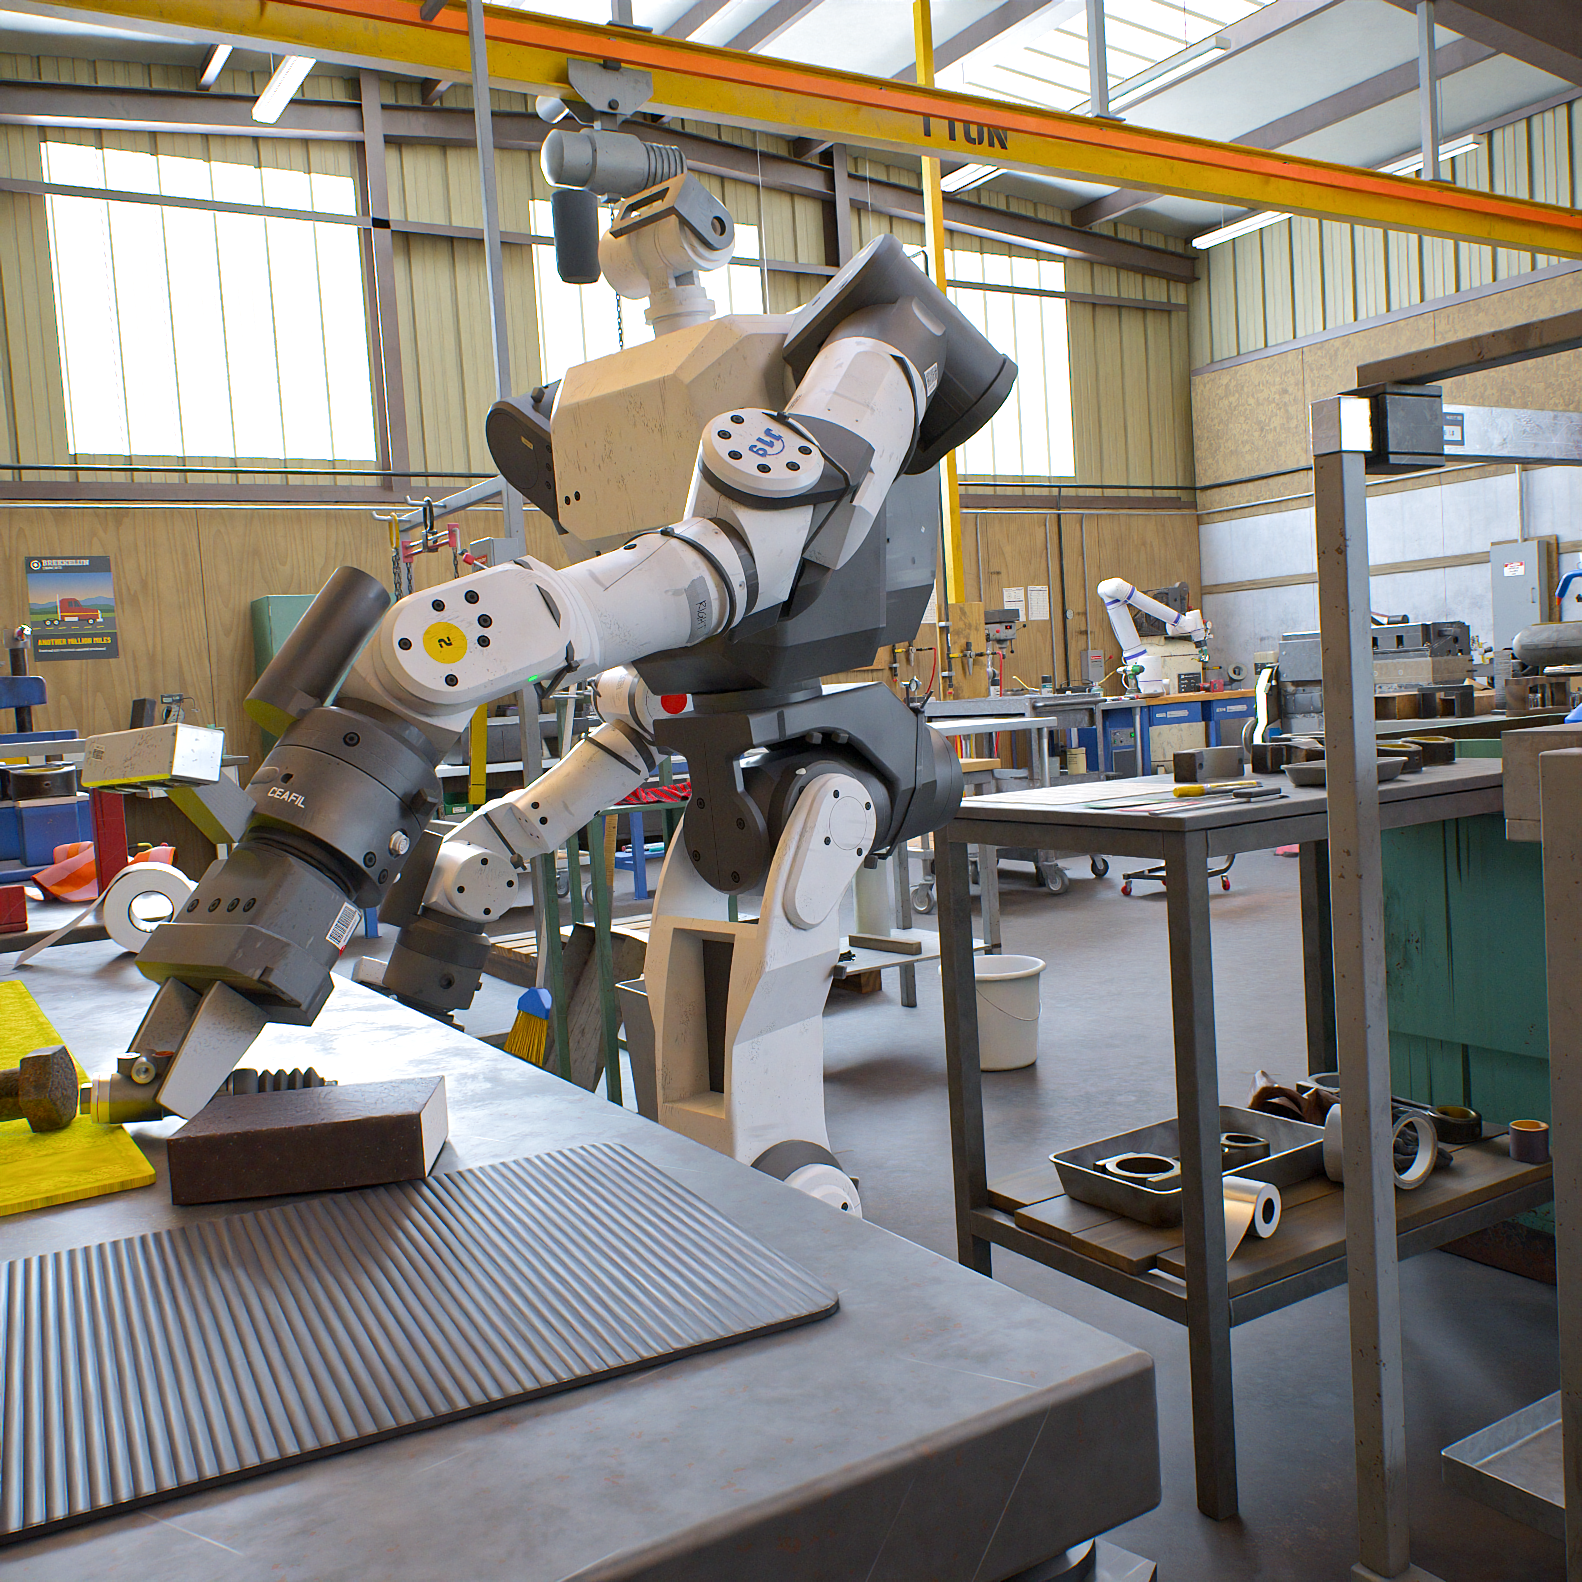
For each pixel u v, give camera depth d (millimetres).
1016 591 12495
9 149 8754
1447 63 9929
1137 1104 3764
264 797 749
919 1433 378
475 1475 372
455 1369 426
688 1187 579
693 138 10947
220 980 718
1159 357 13569
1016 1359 415
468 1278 493
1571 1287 1465
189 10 4845
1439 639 7536
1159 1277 2006
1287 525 12758
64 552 8764
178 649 9099
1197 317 13644
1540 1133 2285
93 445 9018
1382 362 1659
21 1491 373
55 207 8885
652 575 886
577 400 1287
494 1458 380
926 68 9342
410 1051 842
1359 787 1640
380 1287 490
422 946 1430
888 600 1347
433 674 779
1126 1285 2025
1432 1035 2706
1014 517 12470
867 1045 4561
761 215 11391
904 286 1119
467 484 10260
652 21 9529
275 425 9564
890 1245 506
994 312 12580
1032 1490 391
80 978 1169
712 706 1322
